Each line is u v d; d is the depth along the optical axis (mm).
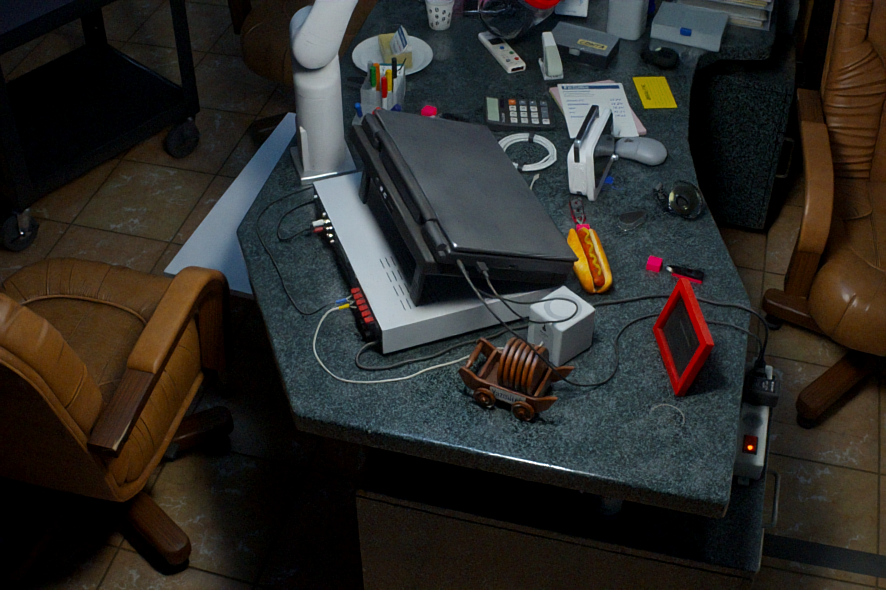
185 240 3319
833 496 2665
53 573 2481
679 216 2256
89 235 3334
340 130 2286
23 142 3346
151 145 3664
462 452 1827
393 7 2850
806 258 2556
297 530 2587
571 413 1880
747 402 2078
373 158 2043
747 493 1986
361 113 2327
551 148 2399
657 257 2165
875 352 2547
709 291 2098
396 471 2017
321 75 2200
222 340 2408
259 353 2992
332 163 2315
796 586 2482
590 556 1949
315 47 2110
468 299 1978
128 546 2542
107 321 2428
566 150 2410
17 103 3503
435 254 1847
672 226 2233
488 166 2097
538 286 2004
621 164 2378
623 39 2751
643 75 2633
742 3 2779
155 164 3590
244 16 3418
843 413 2857
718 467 1799
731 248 3321
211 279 2272
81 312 2448
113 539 2554
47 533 2442
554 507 1964
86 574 2482
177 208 3427
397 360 1963
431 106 2524
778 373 2958
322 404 1888
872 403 2882
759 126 3052
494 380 1899
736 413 1882
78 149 3317
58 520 2468
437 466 2027
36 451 2008
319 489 2673
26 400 1816
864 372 2838
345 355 1970
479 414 1876
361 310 1973
